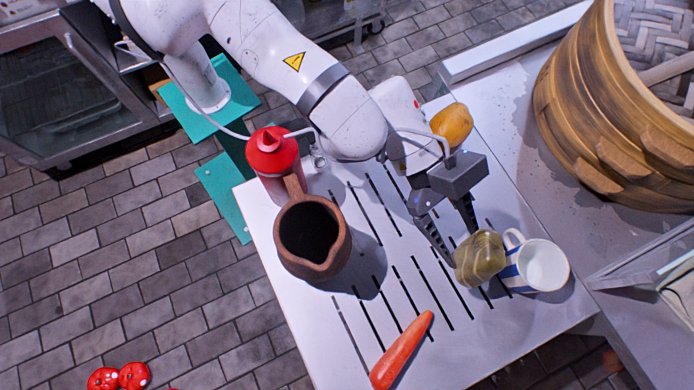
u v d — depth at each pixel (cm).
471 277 54.2
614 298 64.5
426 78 181.3
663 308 64.0
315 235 67.0
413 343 58.9
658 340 62.2
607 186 65.5
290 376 136.9
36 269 149.7
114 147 168.2
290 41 42.9
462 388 59.7
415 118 49.0
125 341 141.0
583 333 75.2
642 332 62.6
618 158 59.6
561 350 140.4
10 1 92.5
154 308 144.9
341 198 70.4
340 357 61.1
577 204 70.2
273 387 135.7
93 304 145.3
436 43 188.5
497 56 77.6
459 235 68.1
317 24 166.8
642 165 59.3
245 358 138.8
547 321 63.2
